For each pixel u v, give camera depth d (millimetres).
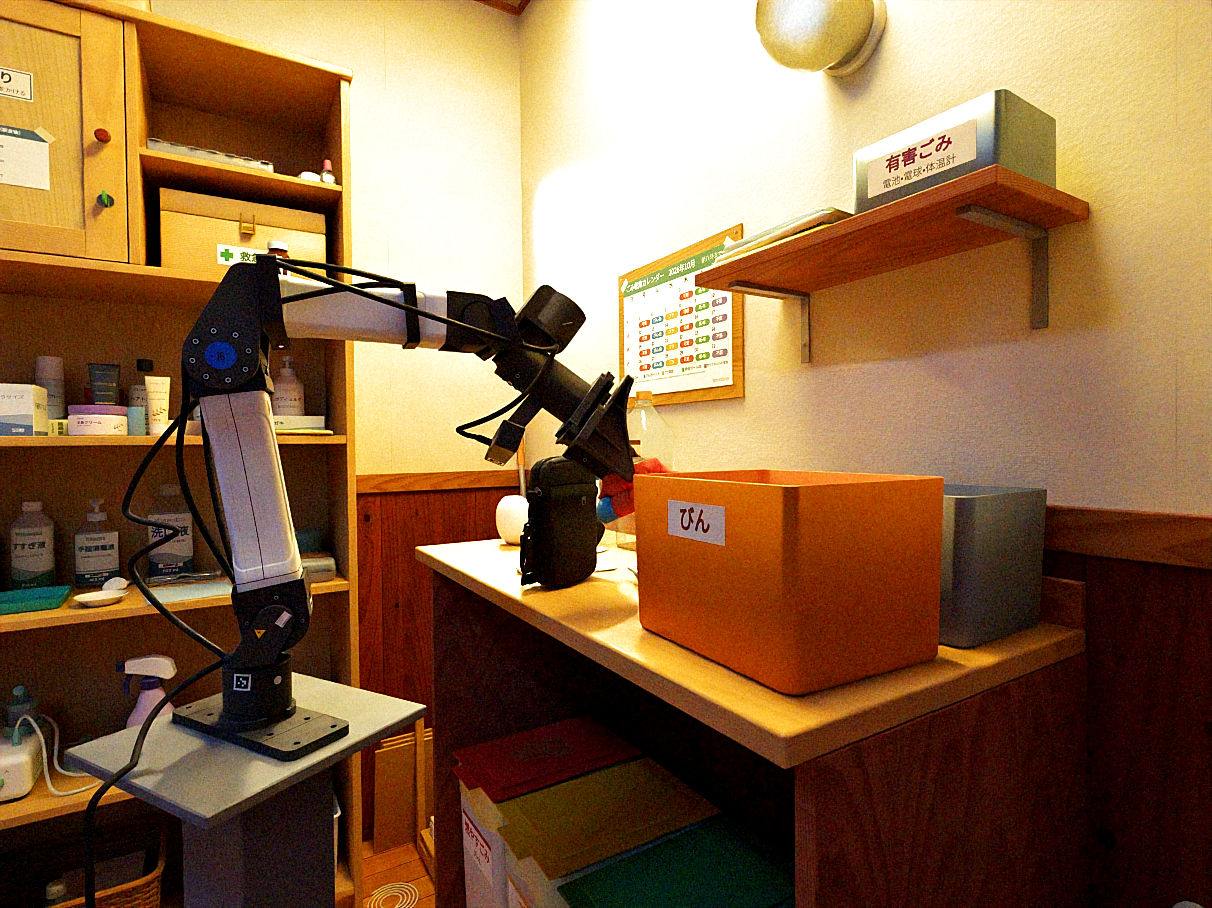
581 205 1628
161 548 1403
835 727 468
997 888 588
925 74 834
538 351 715
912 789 518
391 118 1745
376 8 1722
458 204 1845
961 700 559
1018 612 661
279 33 1600
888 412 889
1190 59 607
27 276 1189
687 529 610
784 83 1041
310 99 1446
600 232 1550
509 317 701
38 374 1288
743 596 543
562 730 1370
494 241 1903
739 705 491
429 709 1800
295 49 1619
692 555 607
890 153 703
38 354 1343
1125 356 655
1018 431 744
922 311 843
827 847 464
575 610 778
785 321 1048
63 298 1364
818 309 989
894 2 870
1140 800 644
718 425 1193
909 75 853
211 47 1254
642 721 1415
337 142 1410
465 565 1079
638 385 1406
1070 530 684
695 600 605
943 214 661
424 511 1790
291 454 1596
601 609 781
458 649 1317
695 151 1237
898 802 508
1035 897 625
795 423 1033
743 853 953
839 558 518
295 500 1602
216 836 605
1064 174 699
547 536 874
